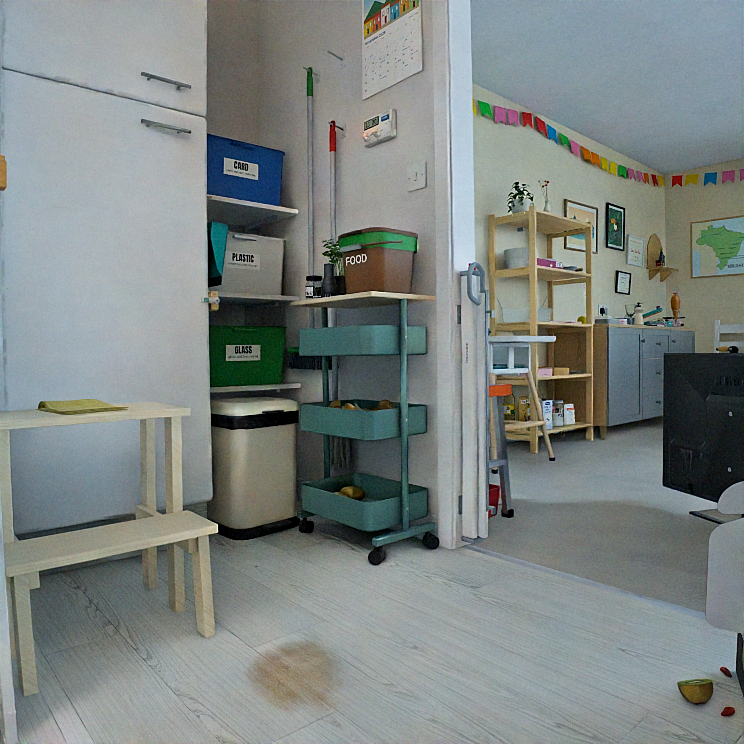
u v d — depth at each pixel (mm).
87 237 1633
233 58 2567
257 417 1973
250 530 1961
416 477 1959
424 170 1877
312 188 2290
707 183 5276
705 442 2147
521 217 3564
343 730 946
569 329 4088
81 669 1130
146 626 1321
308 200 2290
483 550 1814
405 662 1162
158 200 1766
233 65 2568
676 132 4474
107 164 1664
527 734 925
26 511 1539
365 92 2084
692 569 1613
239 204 2240
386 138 1992
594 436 4172
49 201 1565
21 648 1034
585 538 1915
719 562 1071
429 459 1911
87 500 1644
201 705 1016
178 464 1383
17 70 1505
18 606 1037
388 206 2023
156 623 1337
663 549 1785
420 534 1939
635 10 2822
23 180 1521
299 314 2453
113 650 1208
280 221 2544
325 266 1898
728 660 1124
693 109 4026
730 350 4960
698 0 2717
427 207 1884
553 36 3087
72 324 1612
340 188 2221
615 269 4928
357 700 1032
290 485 2085
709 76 3515
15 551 1097
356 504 1743
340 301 1824
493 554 1776
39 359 1557
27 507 1541
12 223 1507
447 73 1791
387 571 1659
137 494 1738
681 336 4774
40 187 1549
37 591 1512
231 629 1310
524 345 3256
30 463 1545
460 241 1830
